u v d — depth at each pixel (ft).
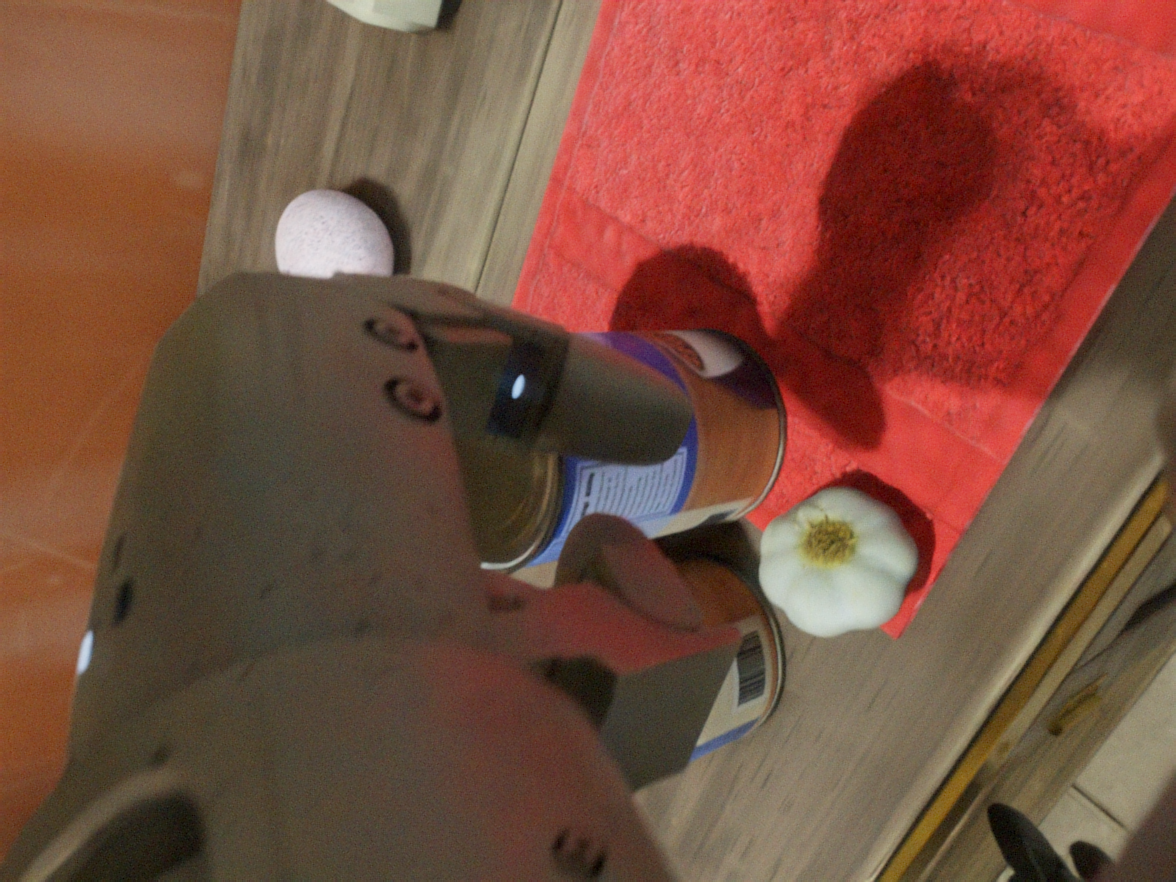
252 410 0.356
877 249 1.052
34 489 2.387
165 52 2.033
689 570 1.212
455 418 0.589
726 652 0.508
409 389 0.411
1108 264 0.890
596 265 1.359
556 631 0.451
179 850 0.299
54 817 0.251
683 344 1.110
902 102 1.017
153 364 0.448
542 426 0.639
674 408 0.660
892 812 1.117
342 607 0.314
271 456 0.345
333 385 0.386
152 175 2.153
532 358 0.649
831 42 1.070
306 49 1.887
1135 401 0.897
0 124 1.914
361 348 0.425
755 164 1.155
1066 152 0.907
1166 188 0.851
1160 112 0.849
